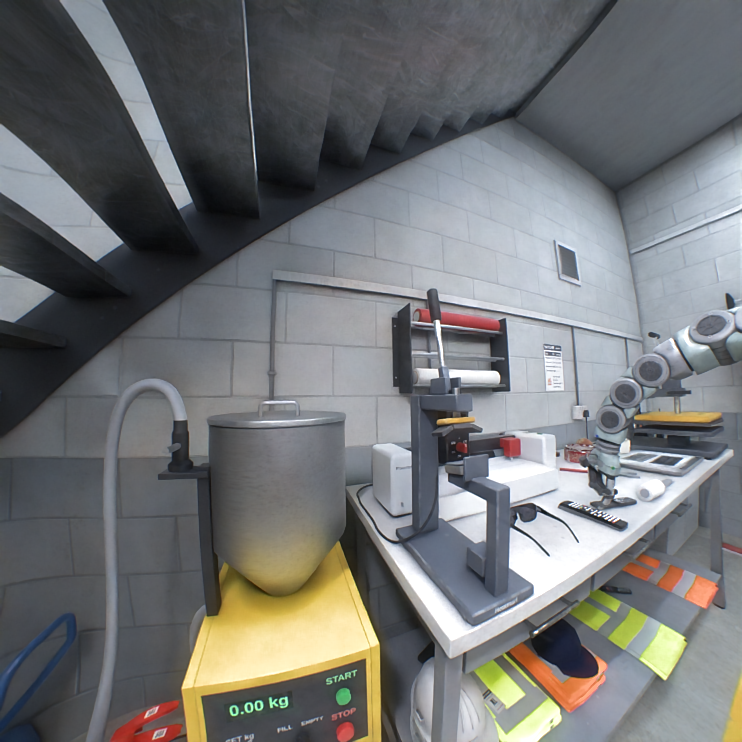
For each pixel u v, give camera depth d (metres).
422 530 0.586
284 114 0.712
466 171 1.425
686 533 1.485
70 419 0.702
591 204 1.989
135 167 0.478
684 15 1.040
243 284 0.947
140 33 0.355
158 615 0.742
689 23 1.062
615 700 0.620
